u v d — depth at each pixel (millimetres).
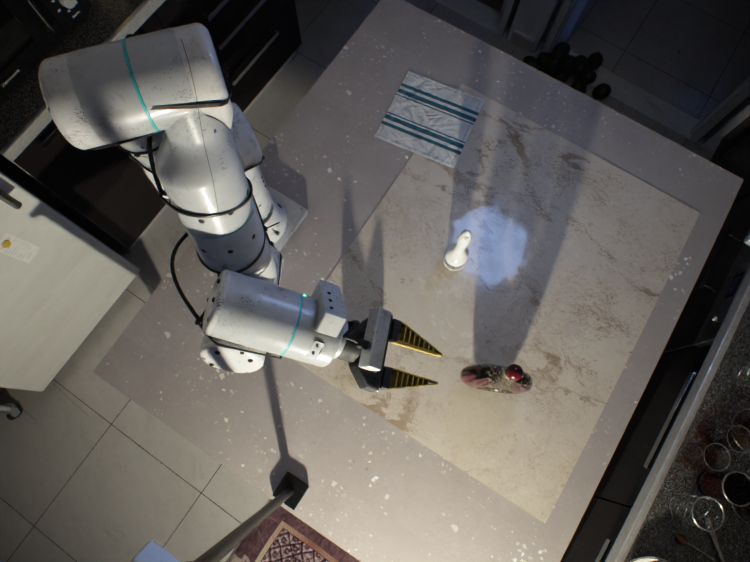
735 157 1937
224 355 783
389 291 1284
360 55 1469
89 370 2057
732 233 1573
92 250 1771
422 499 1158
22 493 1932
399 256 1308
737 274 1391
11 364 1728
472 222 1334
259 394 1217
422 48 1476
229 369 827
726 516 1091
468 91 1438
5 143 1320
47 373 1938
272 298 728
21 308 1623
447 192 1356
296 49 2464
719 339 1209
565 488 1165
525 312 1272
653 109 2388
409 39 1484
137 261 2179
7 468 1956
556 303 1278
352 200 1350
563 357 1243
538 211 1343
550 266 1304
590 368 1236
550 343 1252
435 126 1406
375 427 1199
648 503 1098
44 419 2005
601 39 2491
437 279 1293
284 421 1201
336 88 1439
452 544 1133
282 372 1231
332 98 1431
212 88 549
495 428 1198
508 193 1356
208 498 1933
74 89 515
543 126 1411
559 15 2204
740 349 1187
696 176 1374
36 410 2014
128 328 1257
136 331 1255
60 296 1757
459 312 1271
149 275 2163
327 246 1316
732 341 1192
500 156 1385
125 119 542
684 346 1433
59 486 1940
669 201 1353
